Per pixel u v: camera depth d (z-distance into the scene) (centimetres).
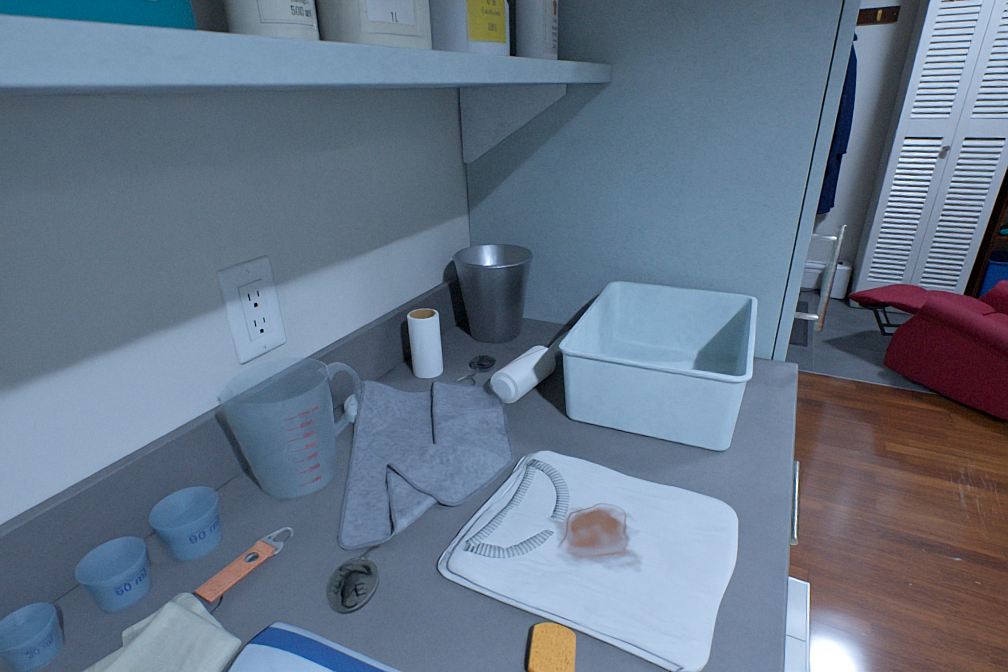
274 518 57.6
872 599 151.3
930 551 166.1
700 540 51.6
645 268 91.8
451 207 98.4
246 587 49.5
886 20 308.7
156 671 40.4
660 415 66.5
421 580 49.7
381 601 47.8
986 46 269.5
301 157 66.8
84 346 48.9
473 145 96.2
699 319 87.3
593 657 42.5
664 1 75.8
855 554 165.8
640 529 53.1
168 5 32.7
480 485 61.0
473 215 103.4
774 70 73.0
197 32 26.6
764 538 53.1
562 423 72.4
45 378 46.6
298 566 51.6
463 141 96.8
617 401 68.2
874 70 320.8
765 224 80.7
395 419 73.6
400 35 51.8
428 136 88.8
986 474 197.4
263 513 58.3
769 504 57.4
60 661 43.5
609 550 50.6
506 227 101.1
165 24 32.6
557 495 57.8
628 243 91.5
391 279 86.5
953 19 271.4
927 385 248.5
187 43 26.2
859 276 332.9
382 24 49.7
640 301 90.3
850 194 349.7
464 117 94.9
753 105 75.7
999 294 253.0
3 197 42.1
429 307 94.3
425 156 89.0
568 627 45.0
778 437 68.2
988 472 198.4
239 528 56.4
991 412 226.3
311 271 71.3
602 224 92.3
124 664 40.8
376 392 74.0
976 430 222.0
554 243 97.8
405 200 86.3
